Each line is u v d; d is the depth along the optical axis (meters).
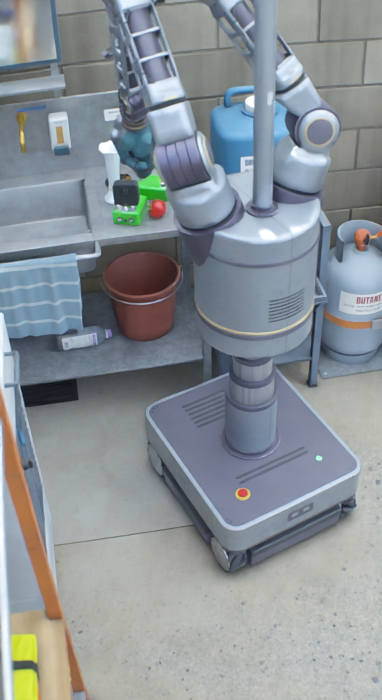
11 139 2.986
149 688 2.476
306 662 2.524
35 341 3.305
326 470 2.746
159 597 2.723
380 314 3.338
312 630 2.609
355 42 3.164
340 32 3.123
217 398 3.008
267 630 2.617
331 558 2.814
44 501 2.750
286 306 2.281
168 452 2.851
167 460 2.897
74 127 3.001
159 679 2.498
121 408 3.379
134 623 2.651
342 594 2.705
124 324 3.246
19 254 2.746
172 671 2.518
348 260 3.257
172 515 2.976
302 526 2.776
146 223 2.824
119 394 3.439
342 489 2.746
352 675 2.481
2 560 1.314
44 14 2.685
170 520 2.960
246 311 2.273
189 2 2.957
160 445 2.910
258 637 2.599
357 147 3.494
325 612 2.657
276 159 2.231
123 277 3.330
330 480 2.714
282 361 3.322
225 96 2.875
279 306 2.269
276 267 2.177
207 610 2.681
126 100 2.347
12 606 2.474
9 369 2.272
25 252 2.745
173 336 3.301
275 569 2.791
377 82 3.296
